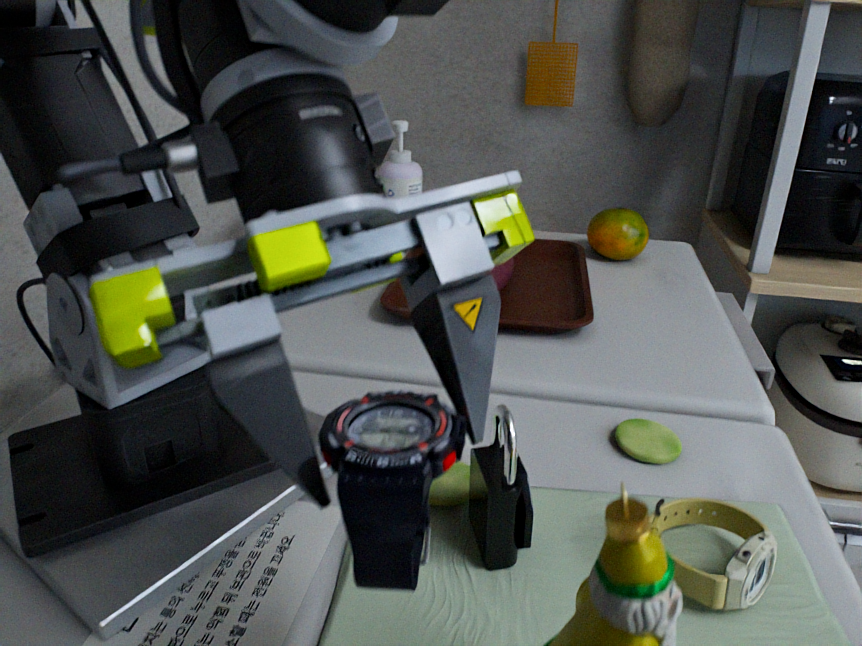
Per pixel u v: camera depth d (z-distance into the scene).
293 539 0.385
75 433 0.440
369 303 0.703
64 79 0.351
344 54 0.214
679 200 1.448
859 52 1.217
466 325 0.242
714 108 1.350
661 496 0.424
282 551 0.376
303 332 0.637
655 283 0.766
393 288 0.691
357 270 0.237
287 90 0.216
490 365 0.247
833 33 1.213
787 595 0.344
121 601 0.324
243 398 0.210
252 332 0.205
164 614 0.333
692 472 0.446
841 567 0.367
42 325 0.690
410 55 1.428
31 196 0.344
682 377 0.566
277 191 0.214
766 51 1.252
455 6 1.365
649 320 0.672
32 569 0.358
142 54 0.220
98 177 0.351
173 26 0.236
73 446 0.426
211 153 0.219
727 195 1.387
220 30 0.221
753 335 0.703
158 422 0.388
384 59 1.443
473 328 0.242
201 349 0.417
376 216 0.231
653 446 0.459
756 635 0.322
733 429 0.494
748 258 1.118
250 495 0.400
